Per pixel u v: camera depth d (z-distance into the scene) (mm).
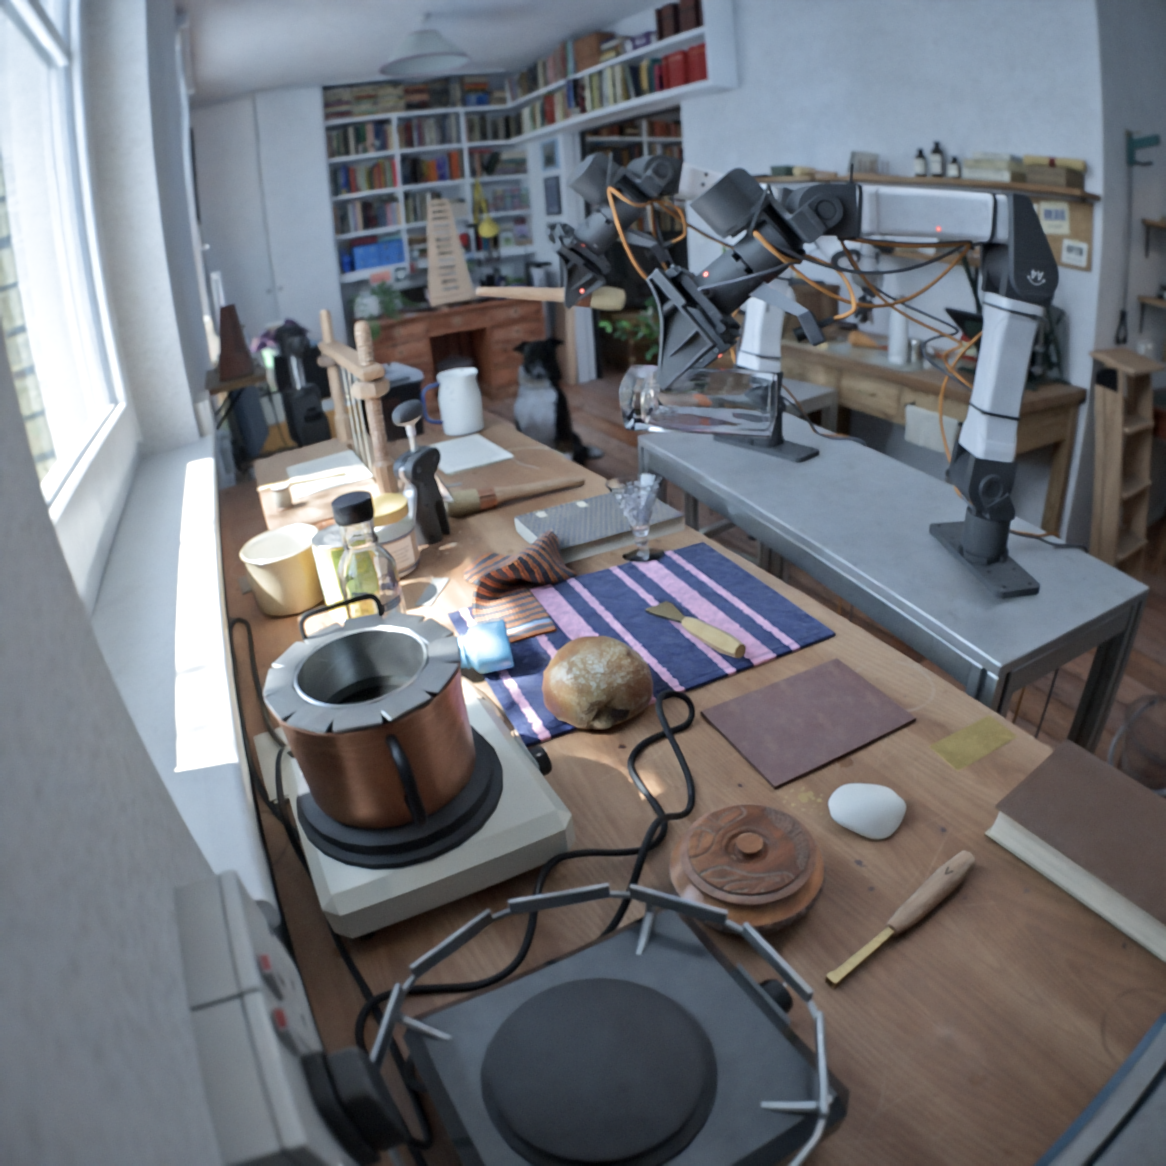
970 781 571
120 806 250
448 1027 353
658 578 913
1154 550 2812
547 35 3954
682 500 3502
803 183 3100
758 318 1174
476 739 547
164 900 259
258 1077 202
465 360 5531
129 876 228
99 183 978
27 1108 91
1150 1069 272
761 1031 342
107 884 202
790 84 2890
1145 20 1688
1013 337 725
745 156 3356
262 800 599
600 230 1019
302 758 444
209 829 408
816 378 2739
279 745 655
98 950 170
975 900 463
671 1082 303
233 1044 213
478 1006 366
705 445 1333
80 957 155
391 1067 380
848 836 536
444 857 470
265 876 386
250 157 4209
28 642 201
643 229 6127
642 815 576
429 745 453
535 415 3345
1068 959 401
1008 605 789
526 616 842
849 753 618
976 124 2190
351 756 428
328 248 4823
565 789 607
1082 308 2139
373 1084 236
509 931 480
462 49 4064
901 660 735
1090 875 433
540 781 538
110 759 259
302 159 4406
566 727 672
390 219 5036
